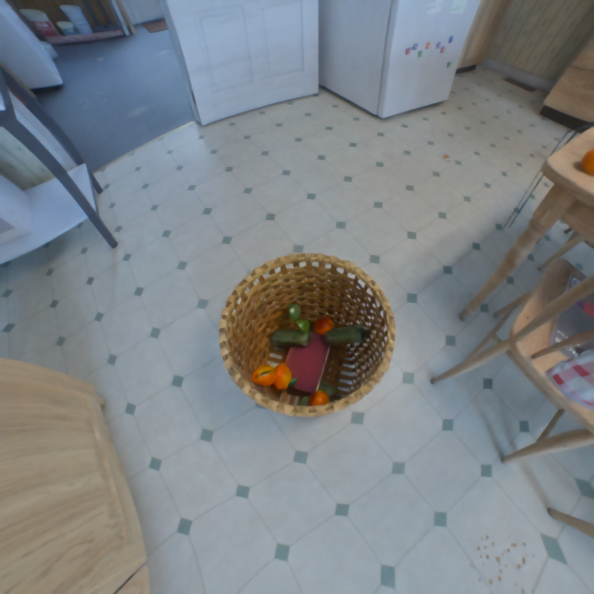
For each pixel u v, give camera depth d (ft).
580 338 1.358
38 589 1.596
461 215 4.694
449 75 6.007
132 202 4.999
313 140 5.740
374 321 2.750
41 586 1.607
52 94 8.012
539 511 2.532
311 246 4.375
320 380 3.167
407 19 4.287
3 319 3.771
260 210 4.756
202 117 6.016
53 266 4.296
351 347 3.490
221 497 2.685
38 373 2.216
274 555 2.393
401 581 2.284
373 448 2.979
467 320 3.736
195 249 4.387
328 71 6.399
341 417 3.177
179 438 3.016
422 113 6.455
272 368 2.953
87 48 10.334
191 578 2.316
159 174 5.373
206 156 5.579
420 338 3.636
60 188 4.239
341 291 3.007
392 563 2.345
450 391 3.269
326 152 5.521
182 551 2.408
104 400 3.192
